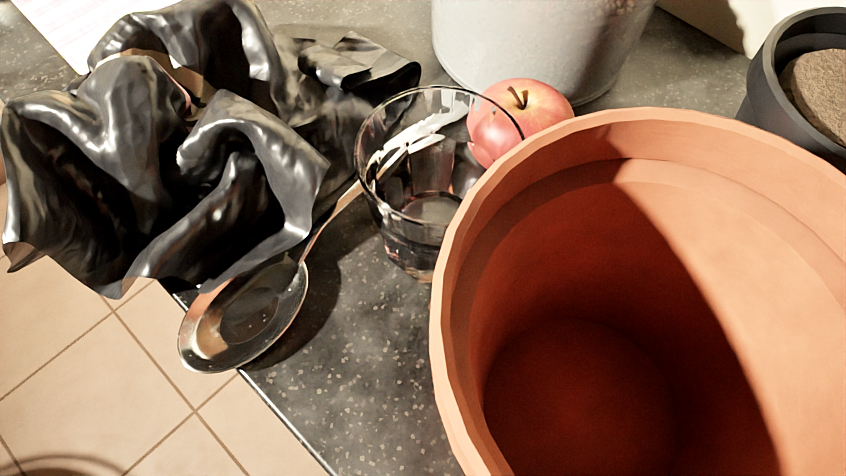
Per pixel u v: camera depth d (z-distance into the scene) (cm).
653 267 26.2
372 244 34.3
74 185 30.9
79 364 110.4
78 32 42.7
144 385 108.7
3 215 126.7
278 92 36.1
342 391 30.0
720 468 23.9
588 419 28.7
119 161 29.0
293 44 41.4
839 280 20.0
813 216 20.3
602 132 20.4
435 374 15.8
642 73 41.6
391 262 33.8
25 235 25.8
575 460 27.7
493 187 18.5
